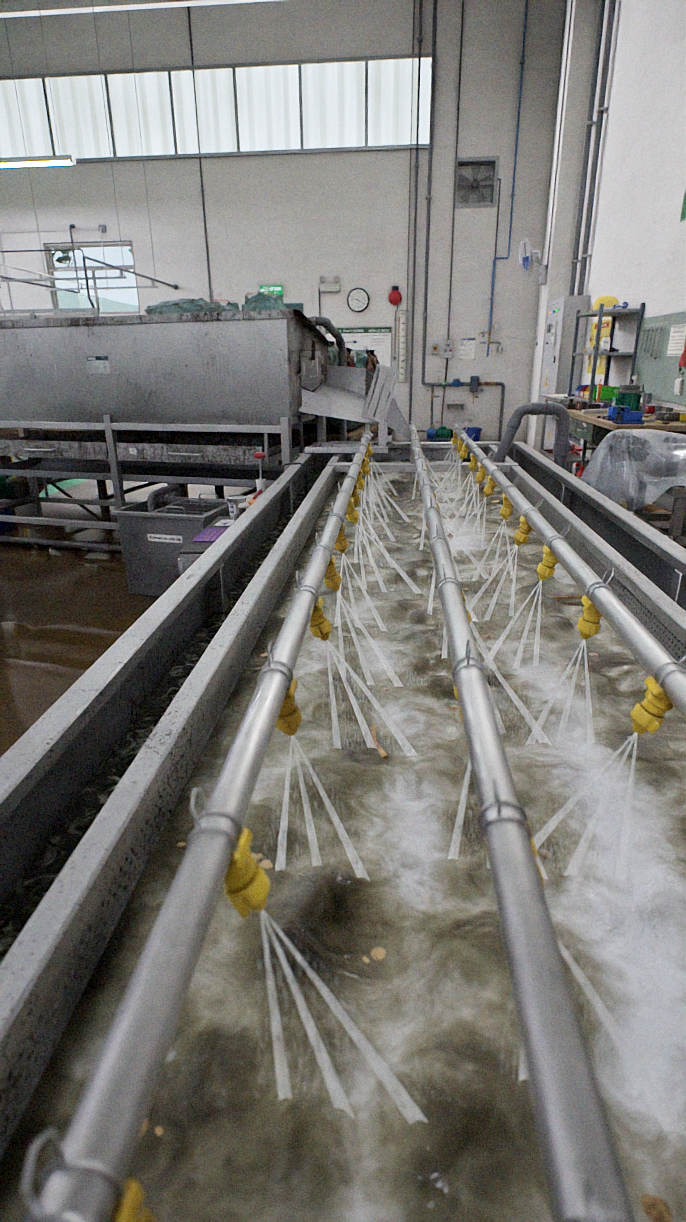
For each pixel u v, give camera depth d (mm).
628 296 5746
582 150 7220
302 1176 479
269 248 9465
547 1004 342
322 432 4351
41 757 825
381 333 9735
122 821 720
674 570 1609
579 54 6918
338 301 9641
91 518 5703
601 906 713
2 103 9085
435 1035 576
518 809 496
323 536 1259
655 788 916
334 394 4023
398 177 9009
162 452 4050
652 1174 488
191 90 8840
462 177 9051
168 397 3891
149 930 683
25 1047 536
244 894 486
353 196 9138
